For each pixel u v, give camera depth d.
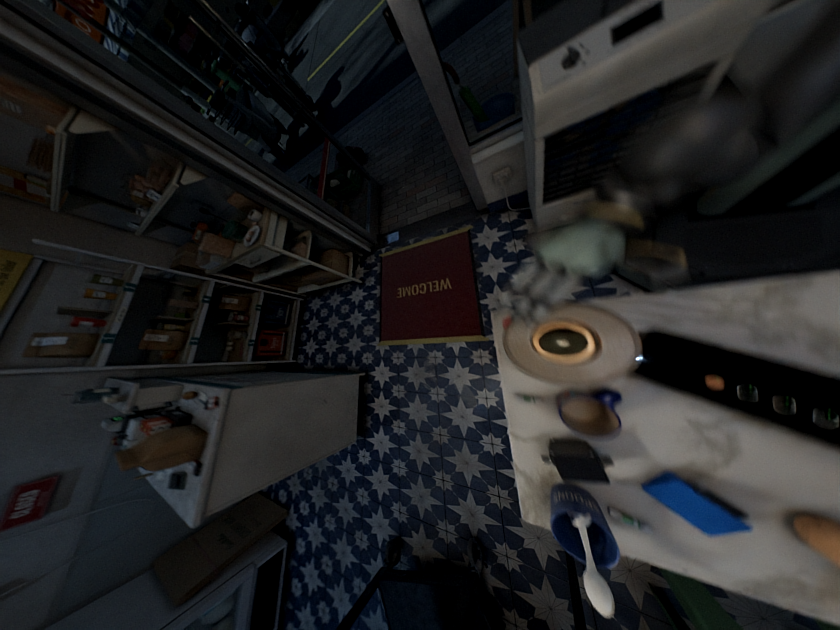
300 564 1.524
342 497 1.489
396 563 1.138
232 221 1.311
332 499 1.526
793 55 0.247
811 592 0.274
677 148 0.163
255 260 1.421
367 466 1.451
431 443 1.275
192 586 1.226
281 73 1.285
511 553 0.972
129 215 1.422
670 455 0.359
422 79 0.786
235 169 1.106
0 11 0.615
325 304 2.145
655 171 0.180
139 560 1.378
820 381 0.278
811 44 0.235
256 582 1.386
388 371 1.560
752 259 0.671
